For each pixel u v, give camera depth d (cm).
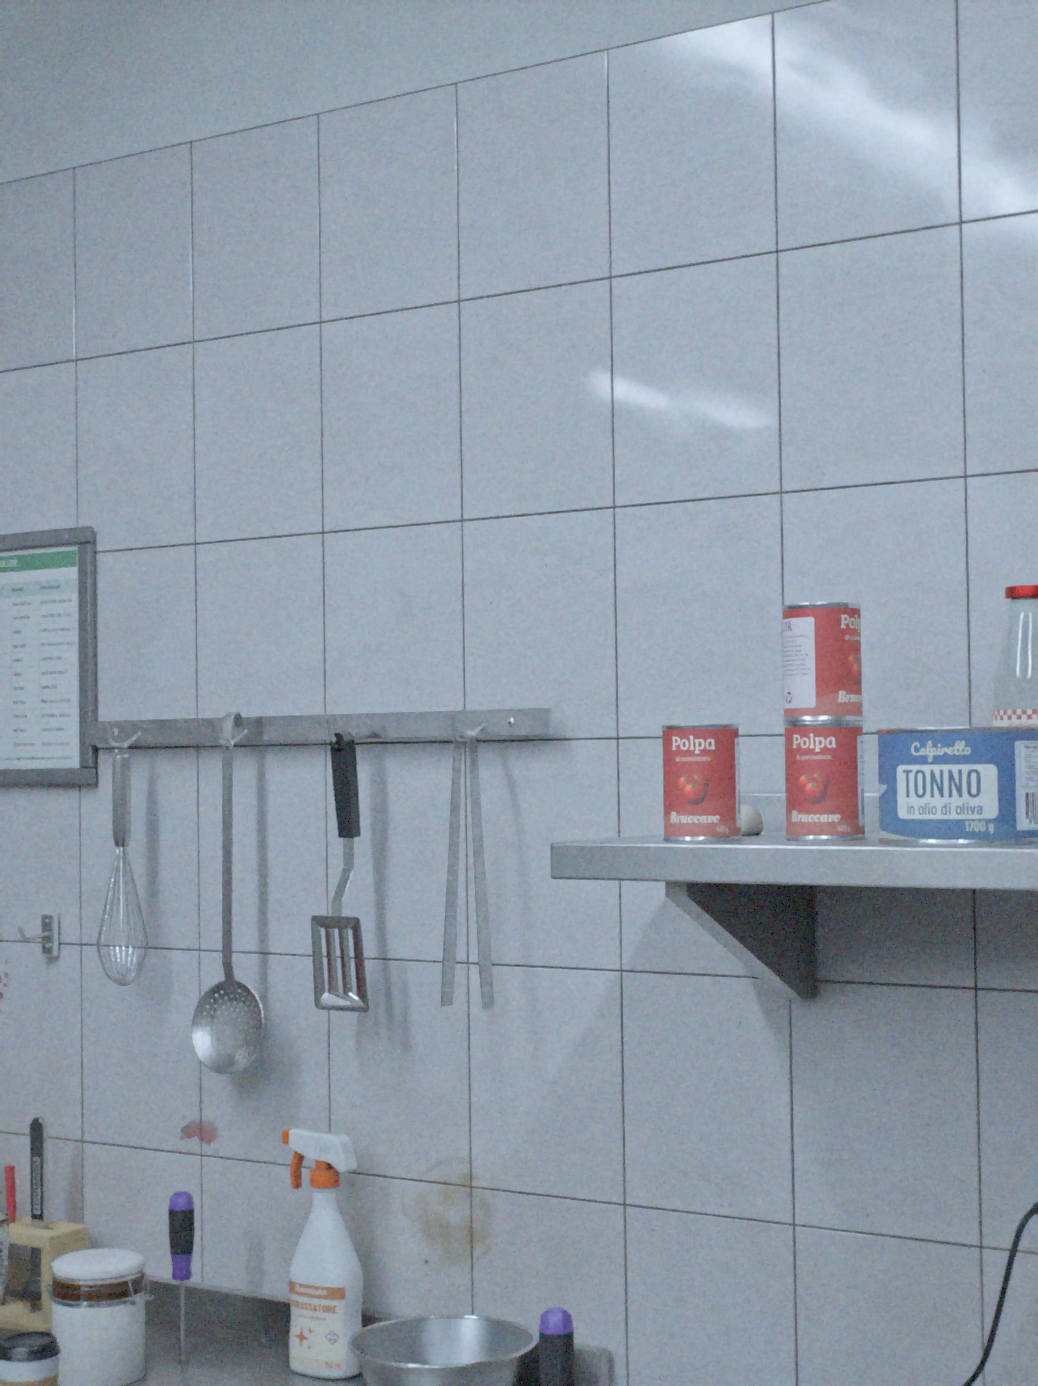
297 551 261.6
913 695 217.7
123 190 278.2
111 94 279.6
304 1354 247.0
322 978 249.3
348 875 249.2
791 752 201.2
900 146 219.5
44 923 281.5
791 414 225.7
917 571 217.7
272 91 264.8
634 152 236.6
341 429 258.2
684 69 233.3
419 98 252.7
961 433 215.4
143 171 276.4
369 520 255.7
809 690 199.8
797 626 200.7
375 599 255.0
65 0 284.4
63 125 284.2
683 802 201.8
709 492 230.8
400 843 252.5
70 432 282.8
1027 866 179.8
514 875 243.7
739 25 229.8
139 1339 247.0
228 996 259.4
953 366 216.0
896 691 218.8
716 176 231.0
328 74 260.1
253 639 265.2
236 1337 261.6
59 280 284.2
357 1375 247.3
